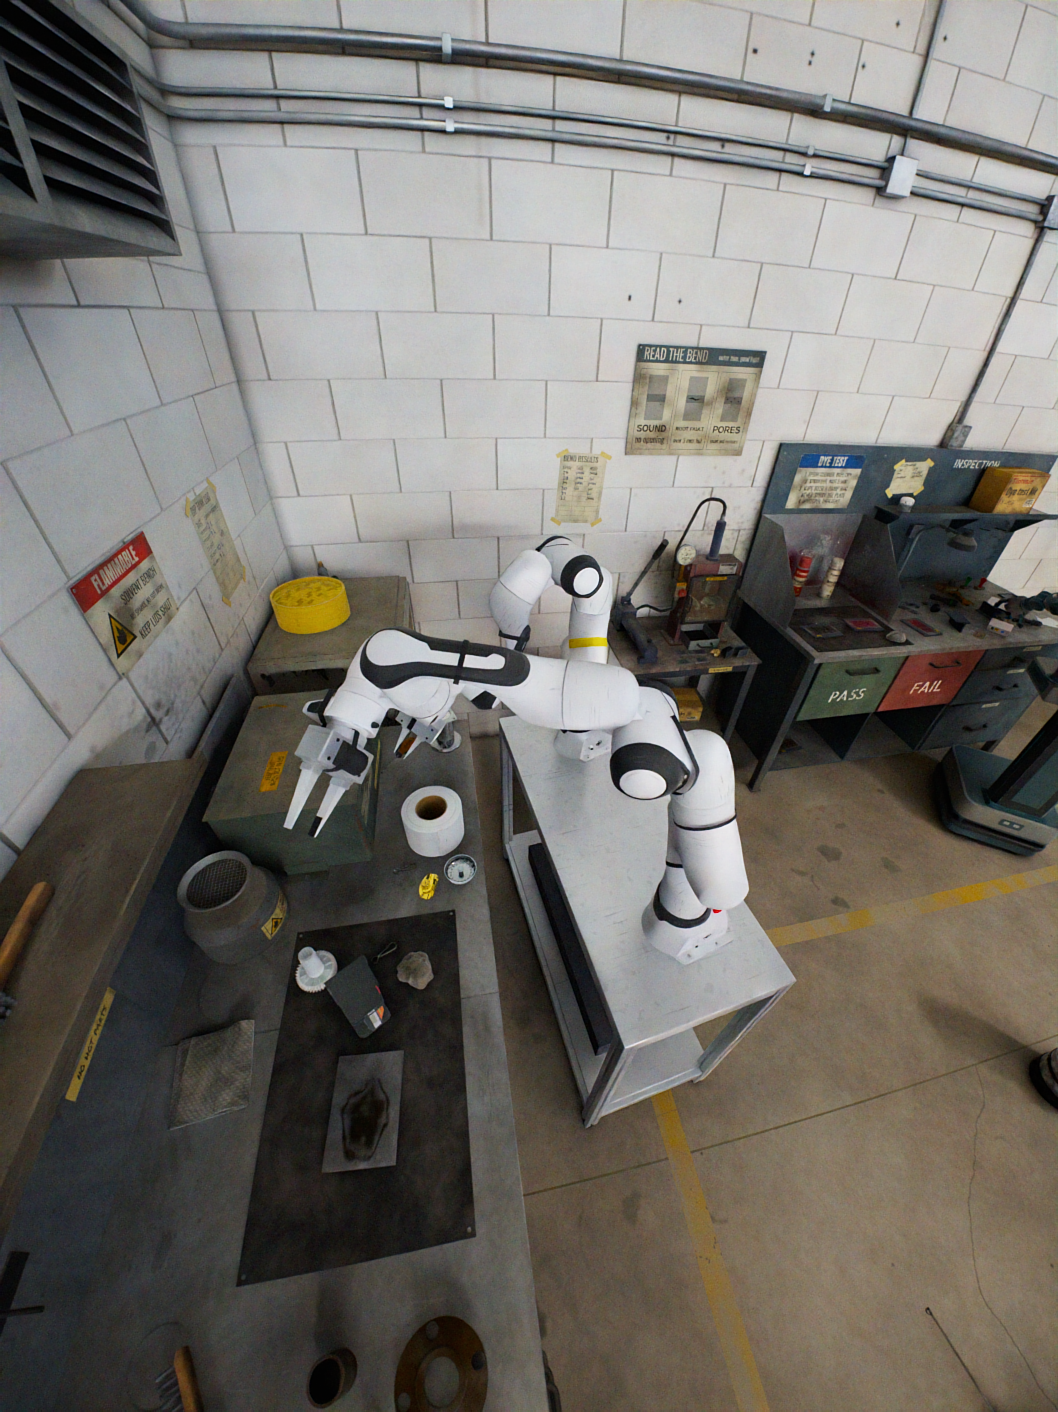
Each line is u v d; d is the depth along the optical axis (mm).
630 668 2168
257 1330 628
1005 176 1625
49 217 508
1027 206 1694
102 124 695
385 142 1354
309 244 1468
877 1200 1364
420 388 1776
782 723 2340
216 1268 674
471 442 1923
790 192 1584
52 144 513
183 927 1017
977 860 2321
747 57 1350
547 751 1633
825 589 2493
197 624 1269
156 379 1147
